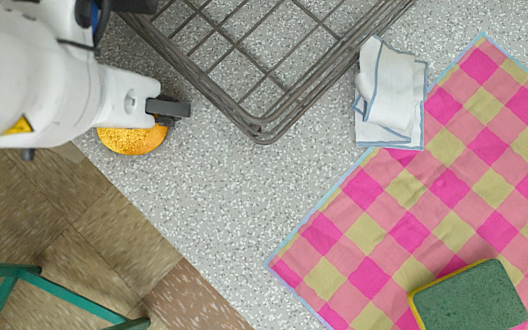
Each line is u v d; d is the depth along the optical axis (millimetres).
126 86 400
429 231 524
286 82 563
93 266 1424
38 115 304
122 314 1394
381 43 550
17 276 1291
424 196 531
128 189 541
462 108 551
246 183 540
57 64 308
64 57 316
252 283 517
